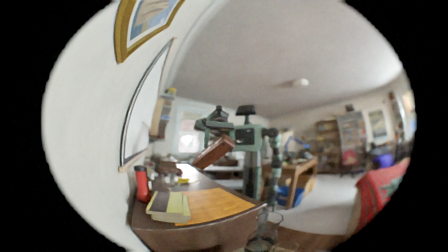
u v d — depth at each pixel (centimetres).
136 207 17.9
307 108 341.4
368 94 151.9
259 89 242.9
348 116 210.5
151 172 47.3
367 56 49.4
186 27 55.4
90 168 7.1
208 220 20.7
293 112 395.4
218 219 21.8
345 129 213.8
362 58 62.5
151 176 45.7
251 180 93.7
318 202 87.7
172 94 170.3
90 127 8.9
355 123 188.0
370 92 140.0
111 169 15.8
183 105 295.3
